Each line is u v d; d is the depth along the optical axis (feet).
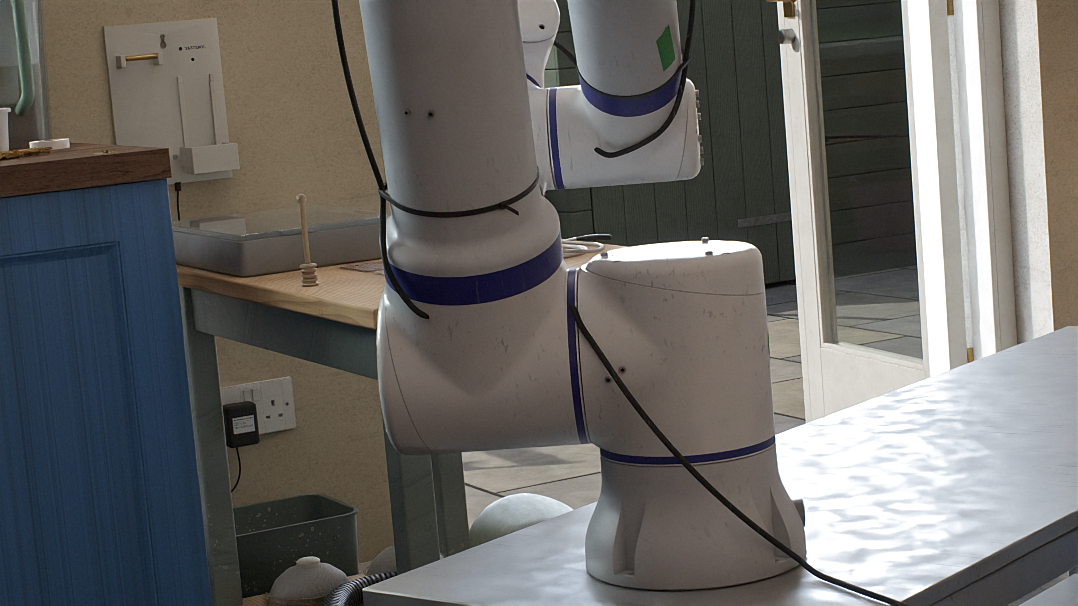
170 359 9.424
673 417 6.249
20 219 9.073
